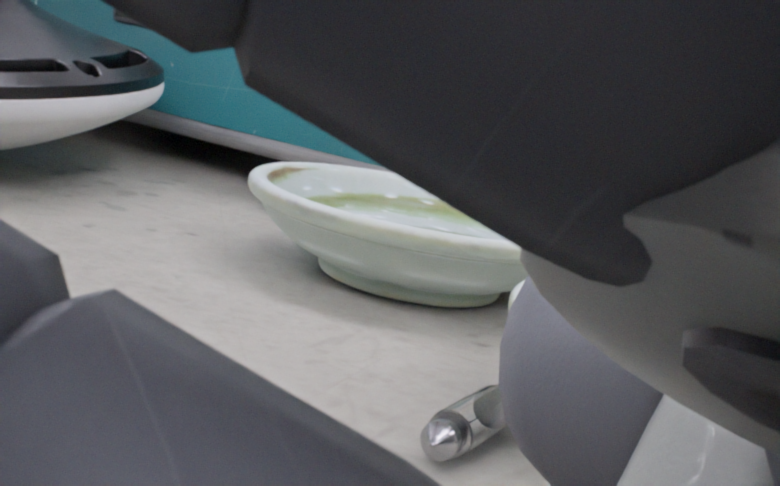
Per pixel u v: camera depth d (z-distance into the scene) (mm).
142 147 450
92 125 324
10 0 330
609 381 69
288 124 393
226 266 276
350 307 259
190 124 412
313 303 256
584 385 71
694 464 55
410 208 332
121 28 423
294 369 206
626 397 67
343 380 205
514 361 81
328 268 282
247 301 247
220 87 404
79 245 267
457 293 272
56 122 301
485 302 282
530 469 178
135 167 398
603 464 71
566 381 73
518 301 84
